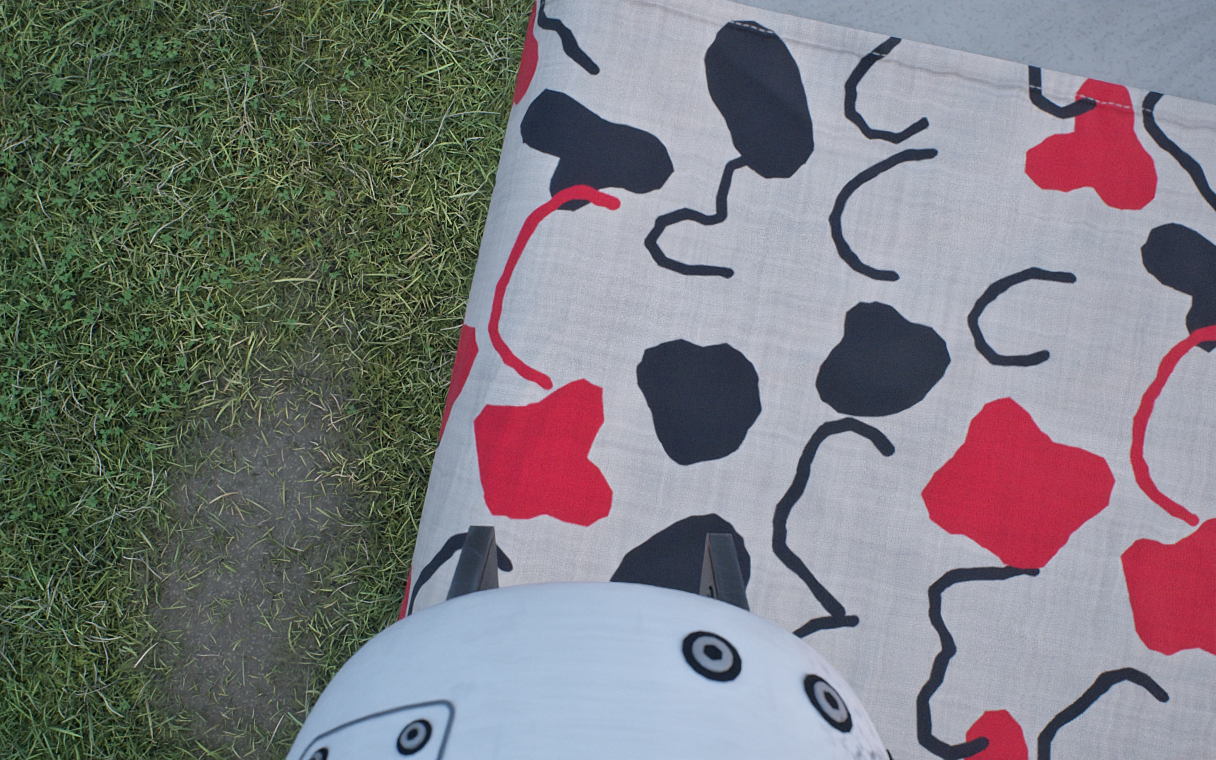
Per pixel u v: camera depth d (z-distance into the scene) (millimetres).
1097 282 229
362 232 954
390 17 959
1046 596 223
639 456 223
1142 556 224
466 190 959
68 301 911
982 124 232
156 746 906
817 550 223
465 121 965
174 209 946
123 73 939
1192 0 236
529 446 218
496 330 224
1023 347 227
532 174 227
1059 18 235
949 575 223
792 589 222
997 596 223
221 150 957
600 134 225
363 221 955
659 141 227
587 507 220
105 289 940
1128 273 229
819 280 228
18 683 909
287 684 917
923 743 220
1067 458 226
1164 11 236
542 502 218
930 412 226
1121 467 226
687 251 227
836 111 231
